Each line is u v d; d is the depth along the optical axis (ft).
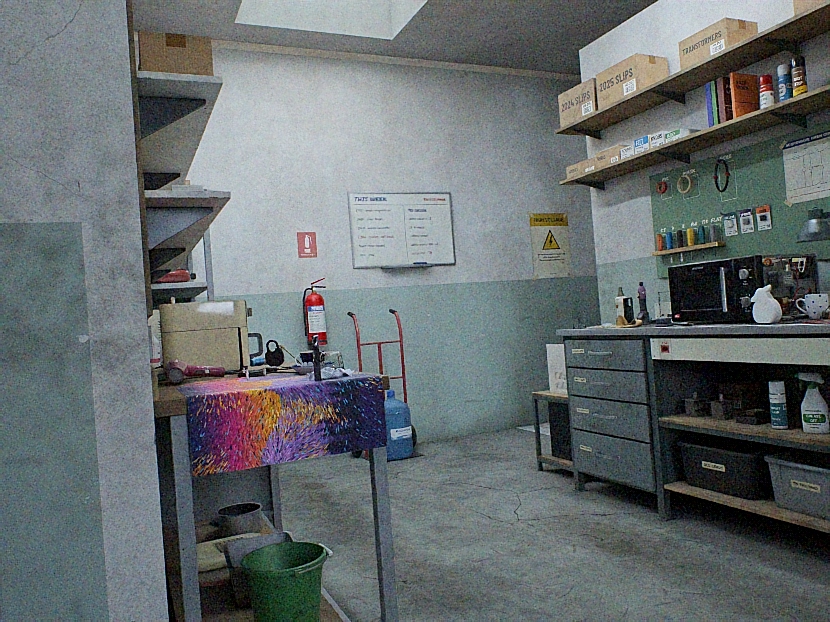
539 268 19.737
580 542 9.494
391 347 17.732
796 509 8.406
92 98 4.825
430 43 17.302
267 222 16.540
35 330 4.614
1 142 4.580
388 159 17.937
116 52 4.904
